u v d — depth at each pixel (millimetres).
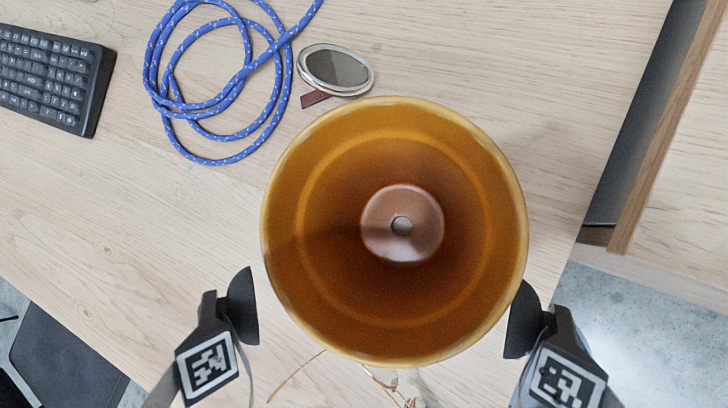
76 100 382
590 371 89
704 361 743
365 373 263
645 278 393
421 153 182
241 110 321
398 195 252
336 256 211
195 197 333
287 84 296
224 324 105
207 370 100
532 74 237
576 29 229
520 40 241
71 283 387
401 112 146
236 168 318
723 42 170
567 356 94
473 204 167
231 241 315
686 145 172
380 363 131
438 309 158
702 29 185
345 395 267
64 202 401
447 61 257
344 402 267
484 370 234
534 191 231
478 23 251
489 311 122
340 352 137
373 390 260
